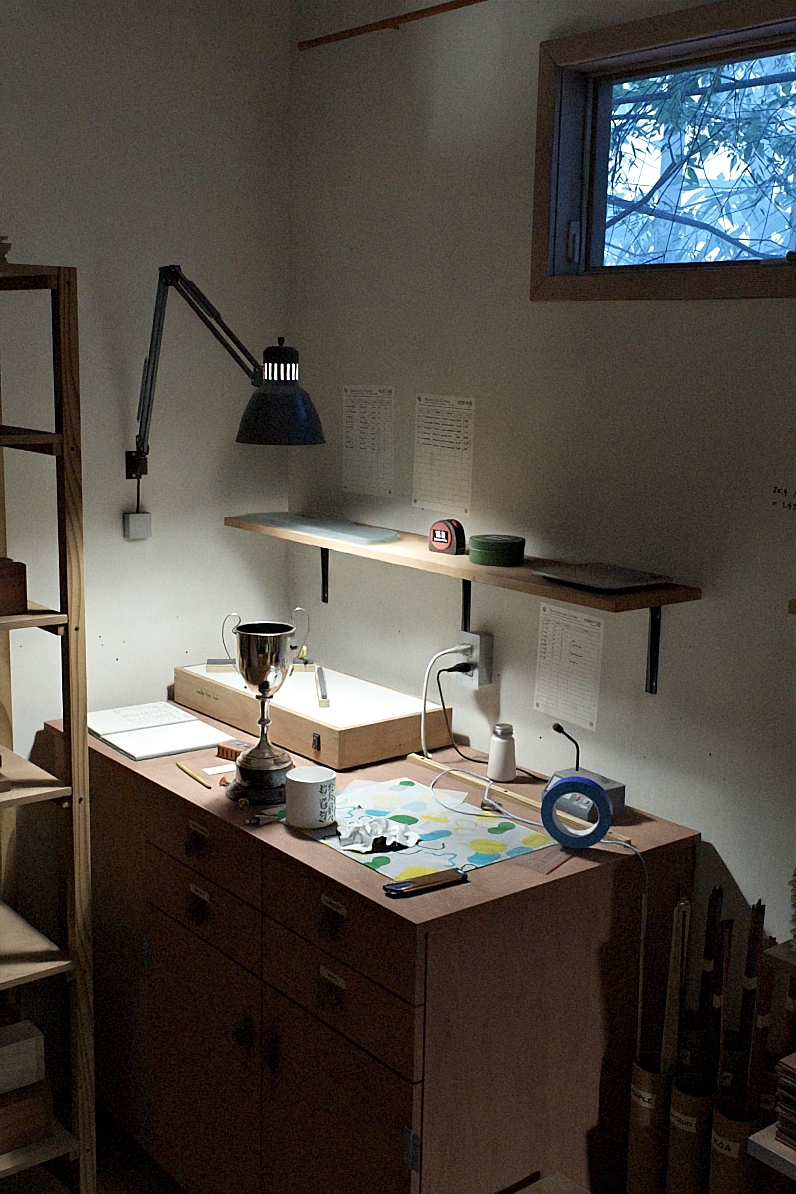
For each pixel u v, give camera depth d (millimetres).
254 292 3166
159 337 2886
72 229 2866
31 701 2978
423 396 2874
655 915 2364
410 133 2824
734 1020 2383
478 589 2799
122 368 2988
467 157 2696
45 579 2953
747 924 2339
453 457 2814
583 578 2314
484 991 2121
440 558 2610
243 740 2870
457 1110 2125
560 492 2586
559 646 2625
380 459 3009
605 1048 2335
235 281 3130
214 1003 2525
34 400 2873
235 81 3050
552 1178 2217
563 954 2226
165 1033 2697
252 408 2513
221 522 3209
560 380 2556
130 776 2673
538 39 2515
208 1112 2586
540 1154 2270
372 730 2706
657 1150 2259
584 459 2528
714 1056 2179
